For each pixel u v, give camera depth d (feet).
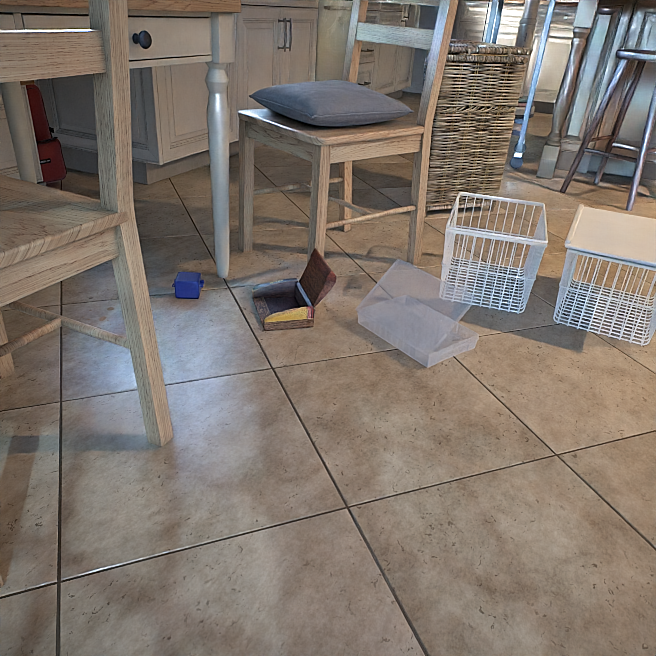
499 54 7.920
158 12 4.201
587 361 4.950
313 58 11.862
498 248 6.618
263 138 5.746
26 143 6.254
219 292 5.644
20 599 2.734
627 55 8.487
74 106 8.486
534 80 10.224
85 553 2.970
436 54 5.487
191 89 8.550
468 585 2.947
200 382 4.322
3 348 3.312
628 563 3.138
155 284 5.707
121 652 2.546
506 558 3.108
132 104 8.076
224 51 4.901
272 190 6.448
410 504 3.395
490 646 2.677
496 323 5.451
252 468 3.570
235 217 7.577
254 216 7.661
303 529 3.186
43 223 2.784
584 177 10.687
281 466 3.601
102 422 3.859
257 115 5.712
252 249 6.658
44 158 7.836
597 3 9.111
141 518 3.184
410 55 17.651
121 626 2.647
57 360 4.454
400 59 16.878
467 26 17.016
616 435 4.092
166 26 4.298
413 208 6.181
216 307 5.370
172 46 4.406
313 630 2.685
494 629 2.750
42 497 3.272
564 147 10.938
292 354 4.743
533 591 2.944
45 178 7.927
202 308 5.336
